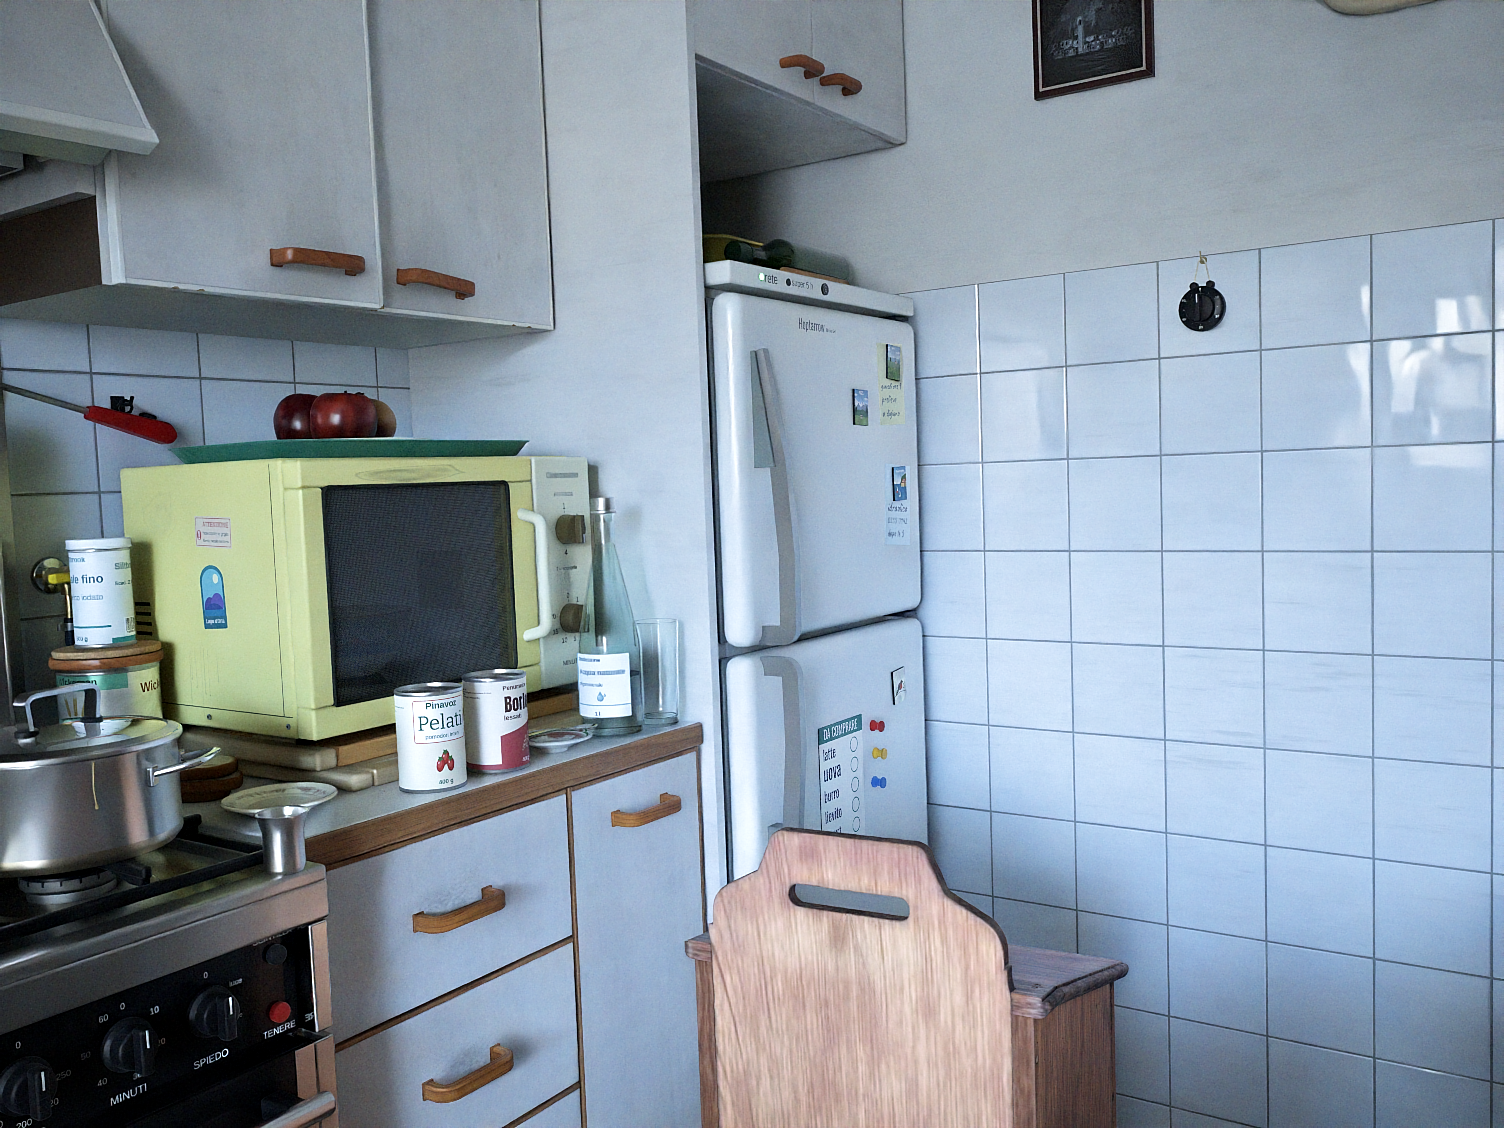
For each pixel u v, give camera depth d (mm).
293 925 1143
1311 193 1857
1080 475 2075
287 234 1458
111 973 1005
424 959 1349
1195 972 2032
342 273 1516
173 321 1605
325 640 1408
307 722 1403
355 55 1527
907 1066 1181
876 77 2107
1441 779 1814
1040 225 2088
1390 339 1809
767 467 1750
